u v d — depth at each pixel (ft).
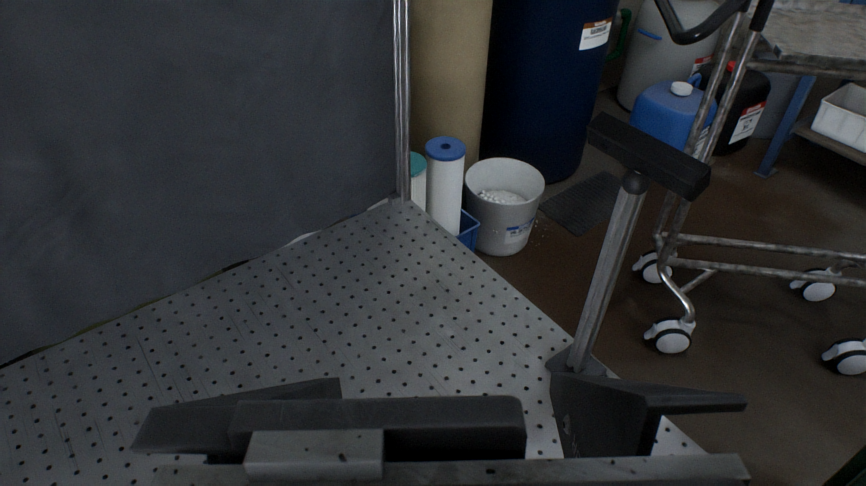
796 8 4.288
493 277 2.947
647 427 0.351
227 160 2.589
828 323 5.829
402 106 2.960
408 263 3.010
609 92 9.600
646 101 7.224
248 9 2.280
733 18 4.060
